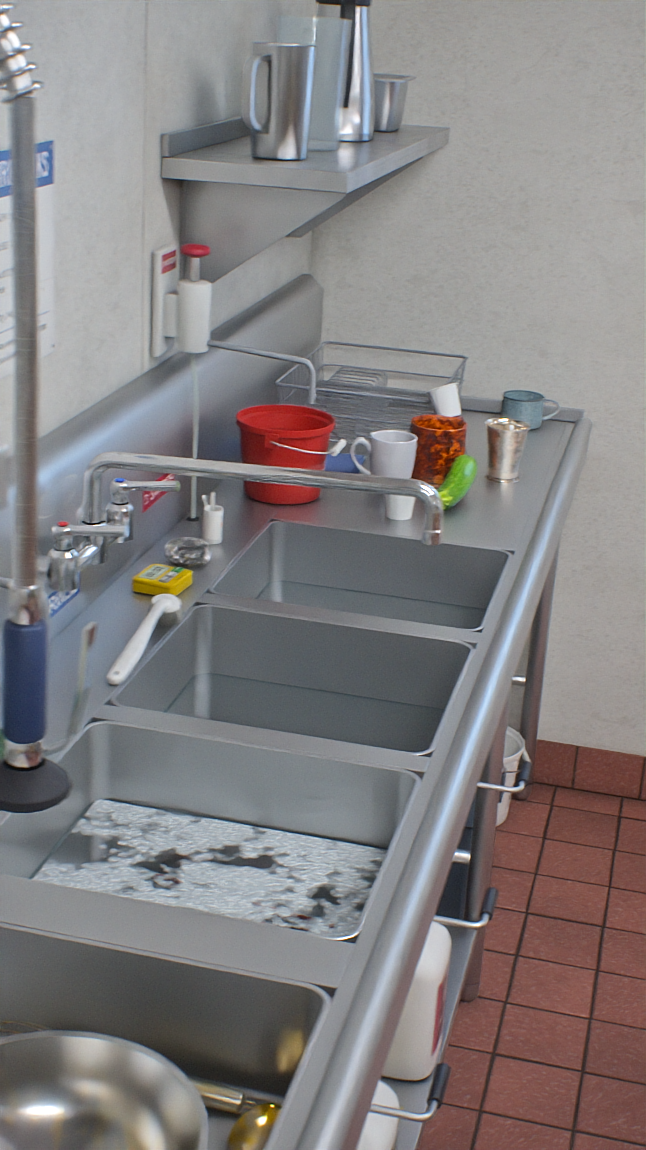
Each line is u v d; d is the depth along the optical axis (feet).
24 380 3.527
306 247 11.182
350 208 11.130
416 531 8.655
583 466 10.855
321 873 5.949
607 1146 8.464
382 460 9.140
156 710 7.069
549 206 10.787
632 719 11.921
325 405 11.095
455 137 10.786
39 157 6.530
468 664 7.006
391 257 11.176
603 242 10.780
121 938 4.885
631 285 10.832
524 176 10.761
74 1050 4.562
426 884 5.226
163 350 8.287
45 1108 4.564
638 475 11.271
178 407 8.308
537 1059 9.121
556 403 10.843
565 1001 9.655
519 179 10.776
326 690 7.486
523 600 7.674
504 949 10.142
